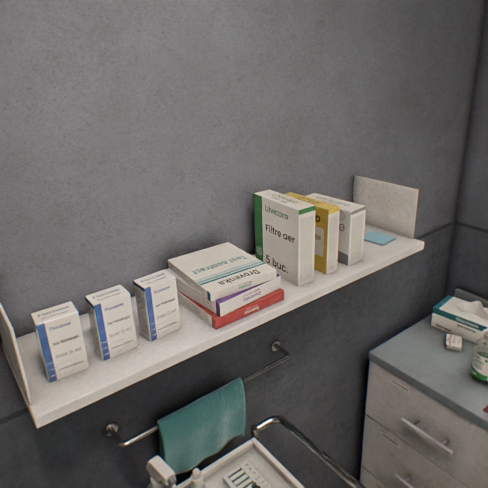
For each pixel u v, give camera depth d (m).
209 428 1.070
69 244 0.835
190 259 0.941
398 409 1.441
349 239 1.010
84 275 0.869
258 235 1.031
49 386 0.696
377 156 1.304
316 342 1.378
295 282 0.957
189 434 1.037
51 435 0.923
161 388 1.062
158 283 0.771
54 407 0.654
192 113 0.911
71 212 0.821
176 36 0.847
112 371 0.723
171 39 0.843
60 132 0.772
